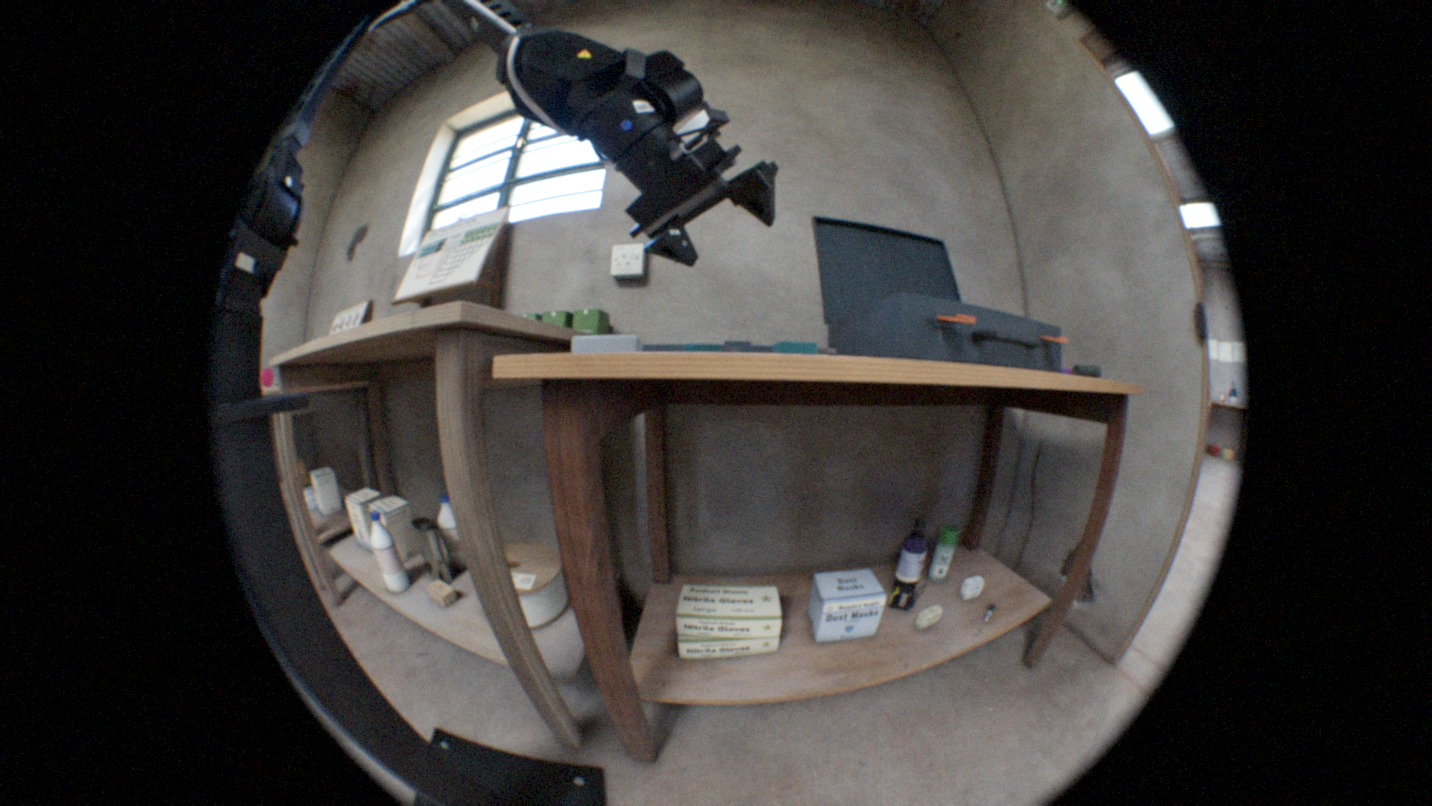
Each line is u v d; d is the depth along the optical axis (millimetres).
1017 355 334
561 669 451
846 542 917
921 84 788
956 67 740
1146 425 330
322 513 540
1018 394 725
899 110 804
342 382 589
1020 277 865
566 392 299
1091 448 560
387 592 431
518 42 108
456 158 880
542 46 114
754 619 547
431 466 865
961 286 863
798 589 804
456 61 672
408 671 330
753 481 892
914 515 919
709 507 895
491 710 370
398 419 846
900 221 844
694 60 772
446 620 461
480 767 178
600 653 326
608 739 406
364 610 417
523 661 328
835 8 734
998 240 853
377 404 780
